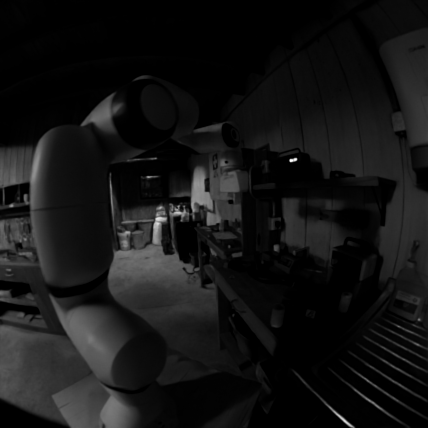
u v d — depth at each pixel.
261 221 1.203
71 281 0.146
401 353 0.180
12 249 1.125
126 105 0.154
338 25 0.409
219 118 2.281
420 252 0.350
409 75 0.165
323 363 0.280
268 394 0.582
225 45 0.971
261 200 1.187
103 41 0.686
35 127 1.121
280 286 0.743
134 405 0.169
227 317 1.174
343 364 0.252
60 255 0.134
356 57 0.434
